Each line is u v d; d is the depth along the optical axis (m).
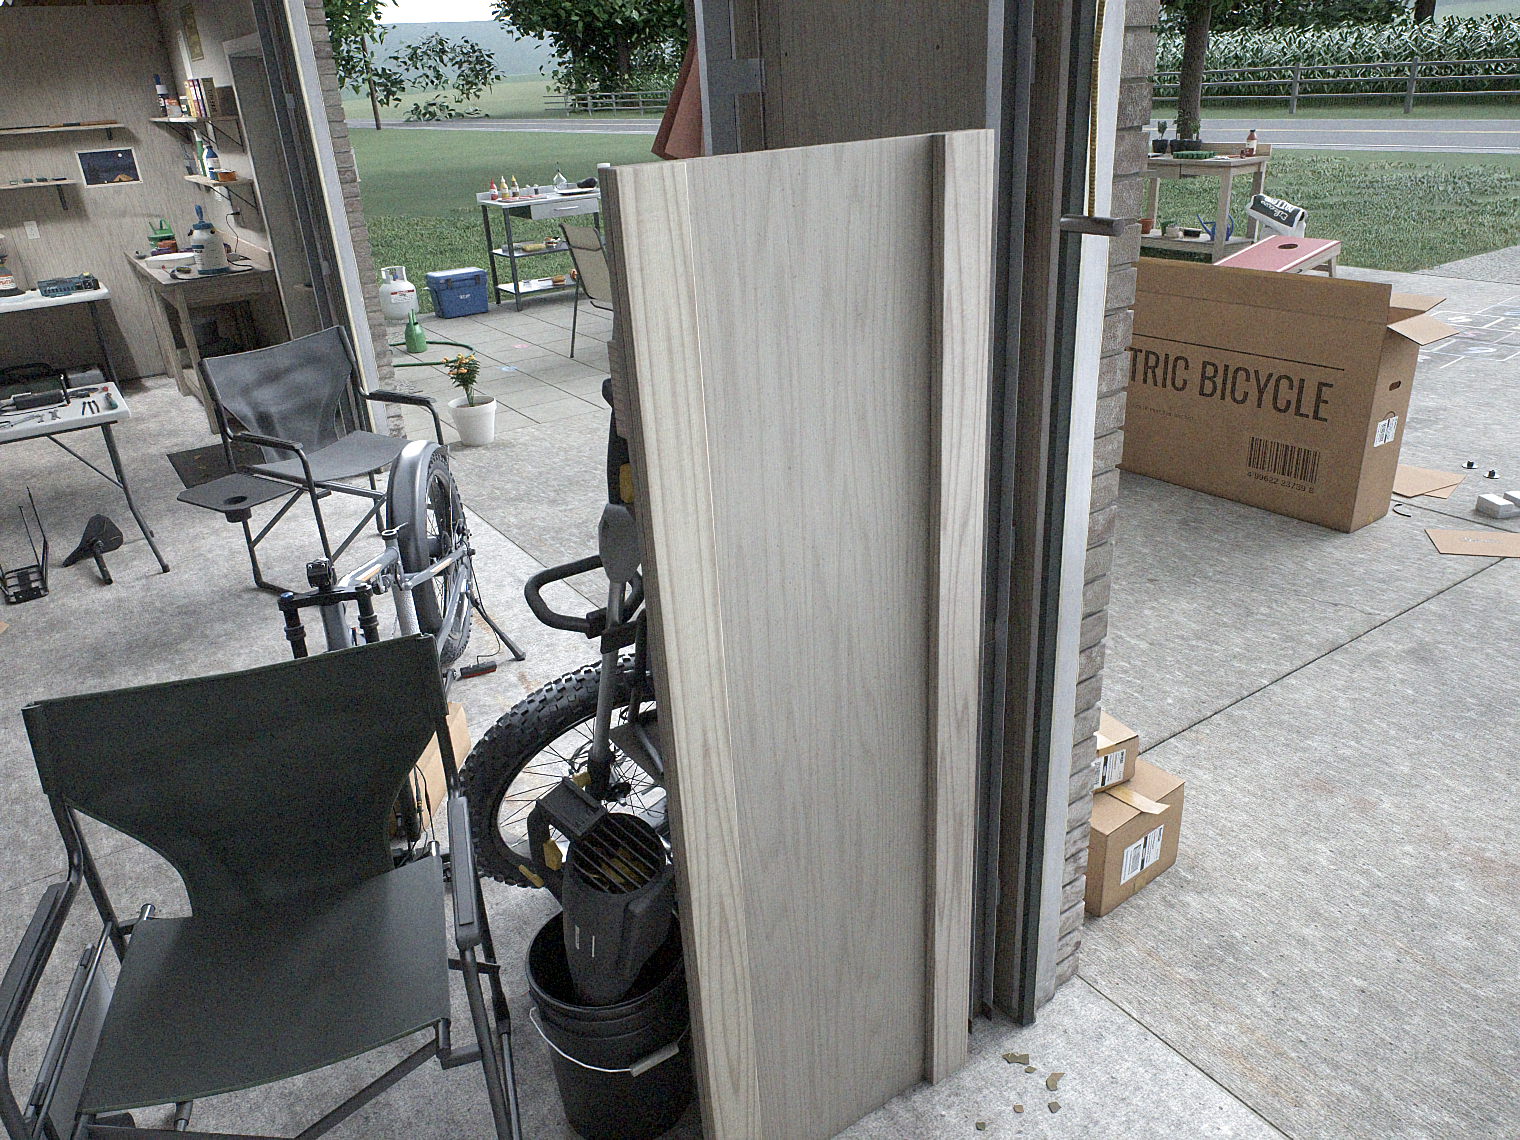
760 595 1.533
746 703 1.582
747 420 1.428
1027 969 2.186
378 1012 1.742
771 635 1.568
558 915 2.098
